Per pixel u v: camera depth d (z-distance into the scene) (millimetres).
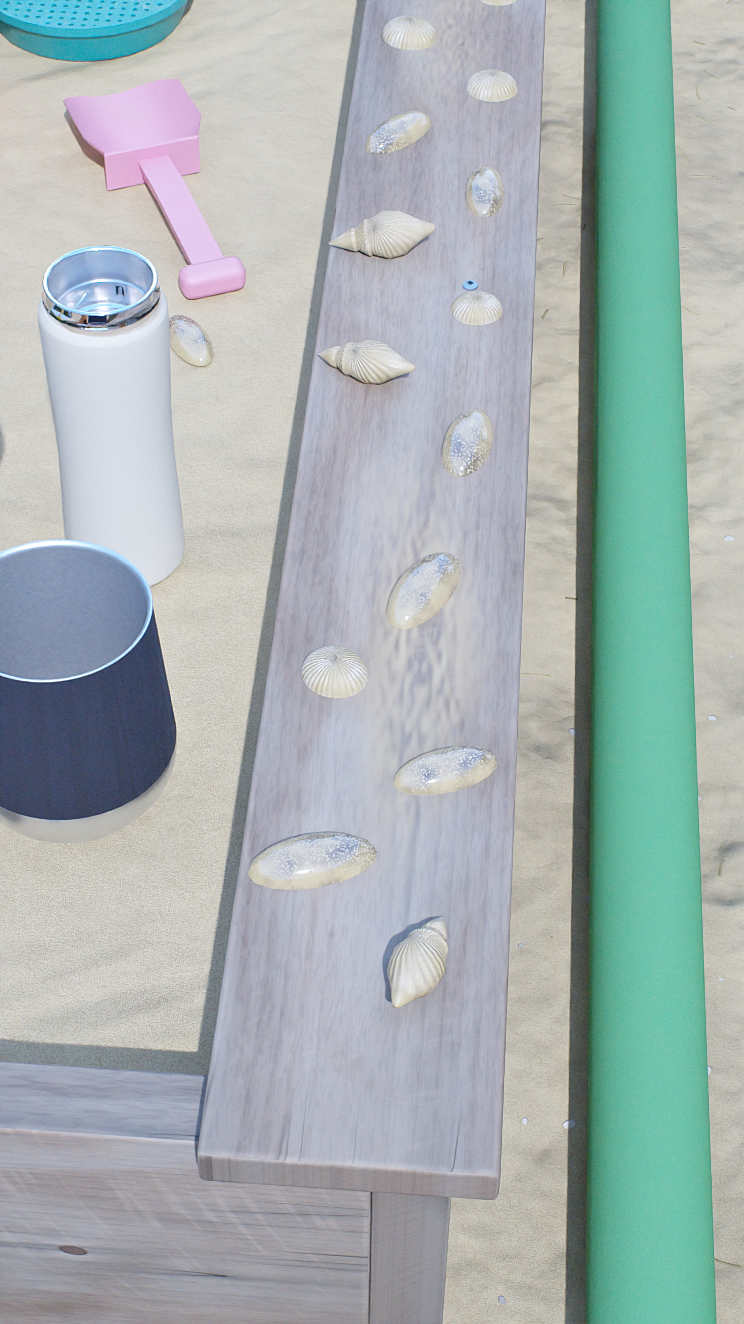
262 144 1603
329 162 1587
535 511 1592
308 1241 1035
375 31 1574
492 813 1082
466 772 1090
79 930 1120
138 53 1685
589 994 1258
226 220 1539
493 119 1499
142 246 1517
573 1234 1195
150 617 1077
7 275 1488
